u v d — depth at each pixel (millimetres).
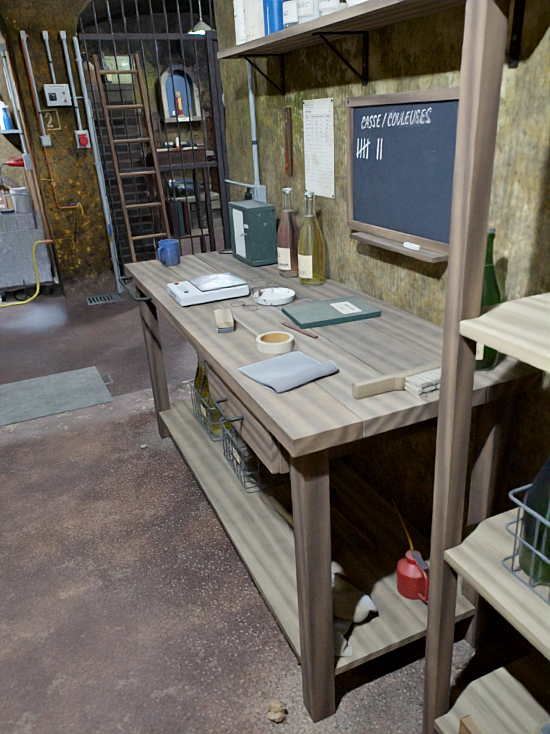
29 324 4672
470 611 1533
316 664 1352
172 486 2359
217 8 2524
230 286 1879
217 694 1509
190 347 4013
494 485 1390
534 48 1141
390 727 1408
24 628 1744
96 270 5287
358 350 1440
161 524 2143
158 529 2119
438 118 1400
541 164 1175
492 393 1235
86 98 4760
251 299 1889
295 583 1646
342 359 1394
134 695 1521
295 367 1350
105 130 5388
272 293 1915
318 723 1425
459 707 1336
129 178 5609
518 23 1156
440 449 1067
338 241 1980
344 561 1715
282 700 1484
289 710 1459
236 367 1386
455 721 1307
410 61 1471
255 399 1224
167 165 5388
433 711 1305
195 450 2330
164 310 1885
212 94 5194
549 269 1208
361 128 1698
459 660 1561
